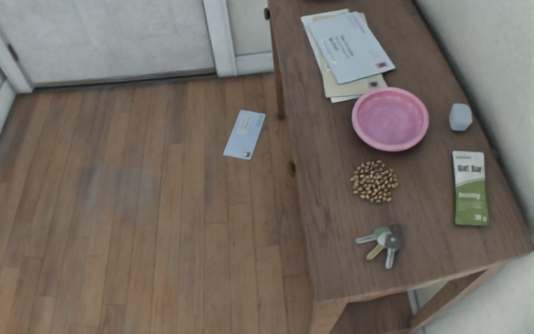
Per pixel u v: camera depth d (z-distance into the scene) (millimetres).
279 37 850
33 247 1288
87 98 1880
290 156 1491
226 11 1648
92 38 1764
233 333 1001
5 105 1840
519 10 499
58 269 1216
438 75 697
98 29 1734
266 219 1301
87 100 1869
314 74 754
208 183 1449
